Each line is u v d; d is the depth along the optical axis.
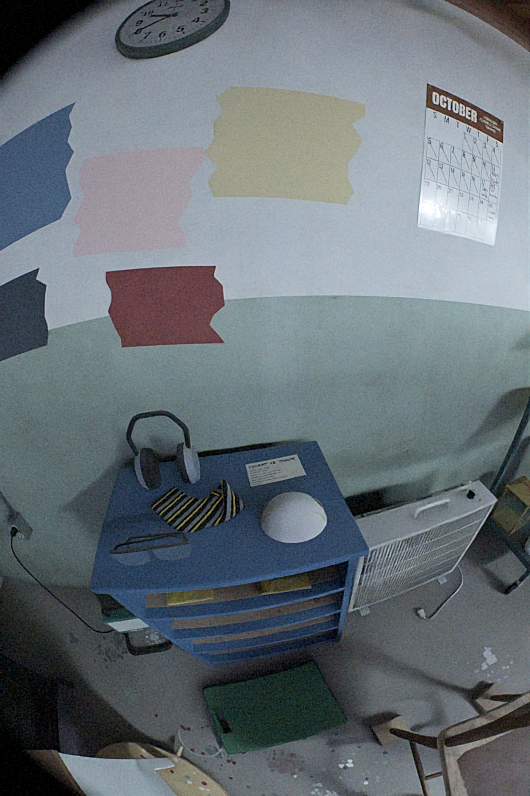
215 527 0.483
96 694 0.388
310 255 0.566
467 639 0.853
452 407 0.965
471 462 1.198
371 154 0.482
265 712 0.557
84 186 0.296
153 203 0.389
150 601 0.452
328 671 0.750
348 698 0.657
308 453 0.703
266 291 0.573
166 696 0.523
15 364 0.379
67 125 0.182
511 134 0.517
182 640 0.542
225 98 0.315
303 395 0.734
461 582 1.096
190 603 0.477
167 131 0.314
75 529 0.645
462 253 0.683
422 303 0.721
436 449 1.049
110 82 0.169
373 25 0.258
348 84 0.367
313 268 0.583
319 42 0.277
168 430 0.639
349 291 0.639
